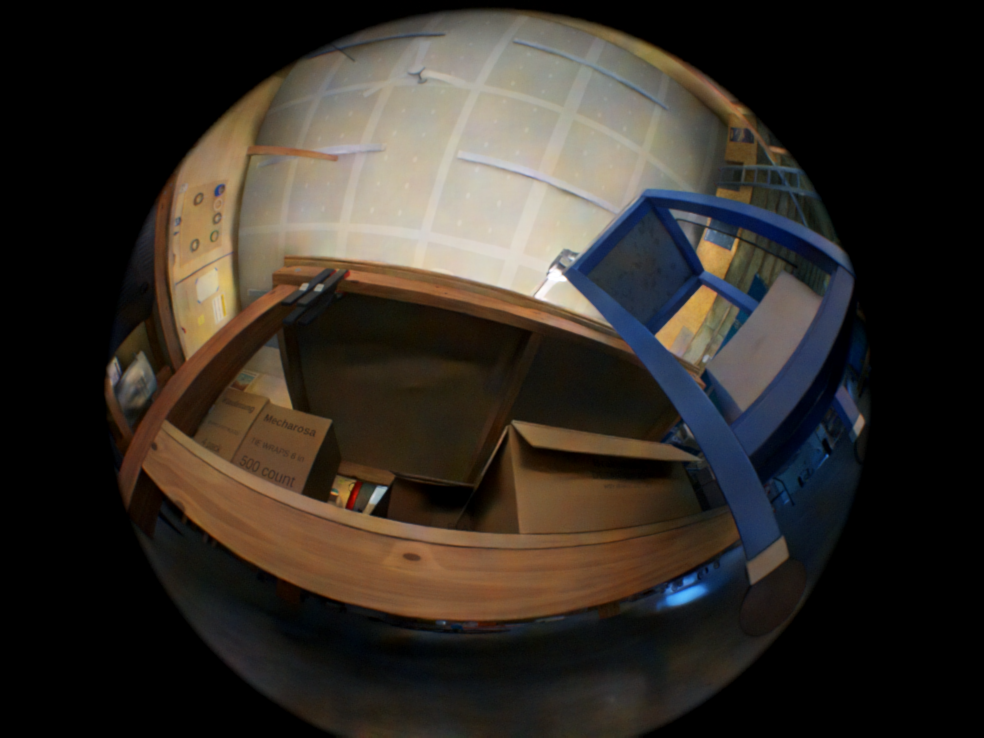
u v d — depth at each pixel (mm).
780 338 150
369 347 842
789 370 110
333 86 971
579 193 2506
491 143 2146
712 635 89
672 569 256
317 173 2064
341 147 1830
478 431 1124
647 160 2056
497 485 397
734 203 181
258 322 437
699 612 213
